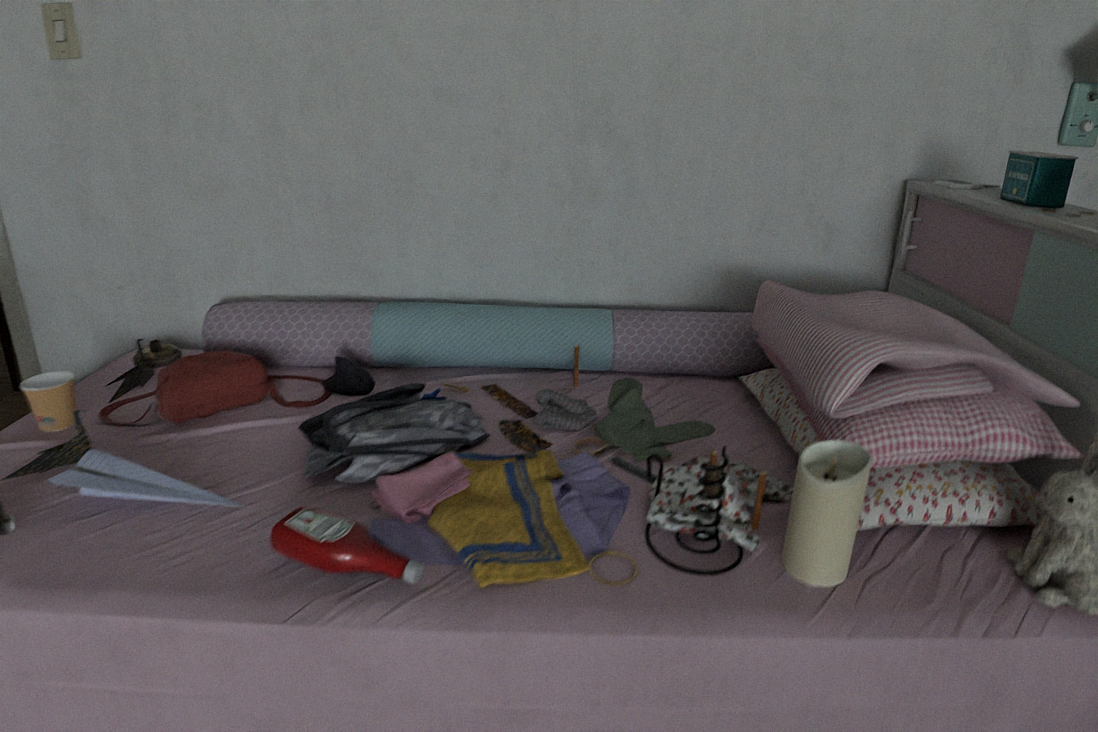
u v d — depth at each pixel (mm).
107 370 1573
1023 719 880
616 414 1384
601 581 920
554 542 986
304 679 873
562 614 863
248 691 883
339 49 1510
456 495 1055
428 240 1663
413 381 1544
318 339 1550
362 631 845
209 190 1627
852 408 992
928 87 1514
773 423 1375
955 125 1542
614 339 1551
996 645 838
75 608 856
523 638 843
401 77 1529
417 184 1615
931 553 981
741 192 1608
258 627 847
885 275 1673
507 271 1687
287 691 881
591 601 885
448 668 859
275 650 856
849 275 1675
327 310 1573
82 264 1698
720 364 1549
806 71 1509
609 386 1538
